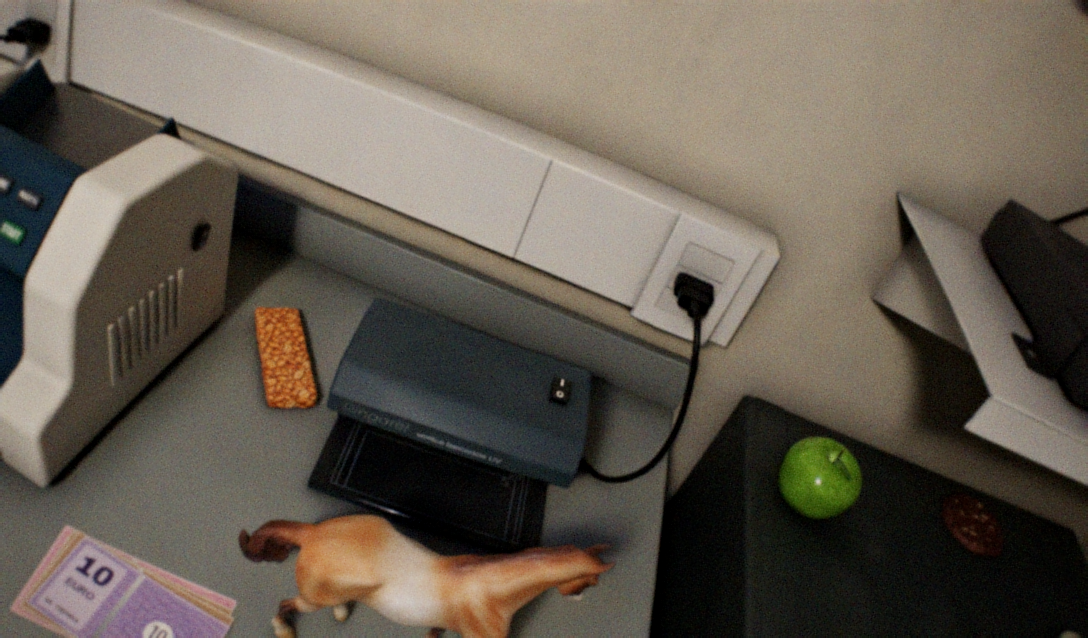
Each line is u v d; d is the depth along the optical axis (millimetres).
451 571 418
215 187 546
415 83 667
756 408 779
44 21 627
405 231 764
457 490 608
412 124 643
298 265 773
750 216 688
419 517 573
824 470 633
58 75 662
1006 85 570
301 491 564
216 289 625
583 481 682
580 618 565
